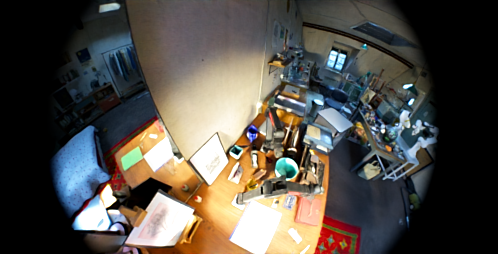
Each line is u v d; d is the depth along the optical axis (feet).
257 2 1.770
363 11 2.369
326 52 10.975
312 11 5.099
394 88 6.795
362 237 2.208
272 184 1.512
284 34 4.348
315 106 8.285
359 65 9.339
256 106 4.380
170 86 1.168
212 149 2.447
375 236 1.962
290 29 5.045
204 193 2.419
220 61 1.744
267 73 4.133
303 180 2.438
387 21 1.851
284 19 3.629
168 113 1.278
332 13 4.244
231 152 3.057
